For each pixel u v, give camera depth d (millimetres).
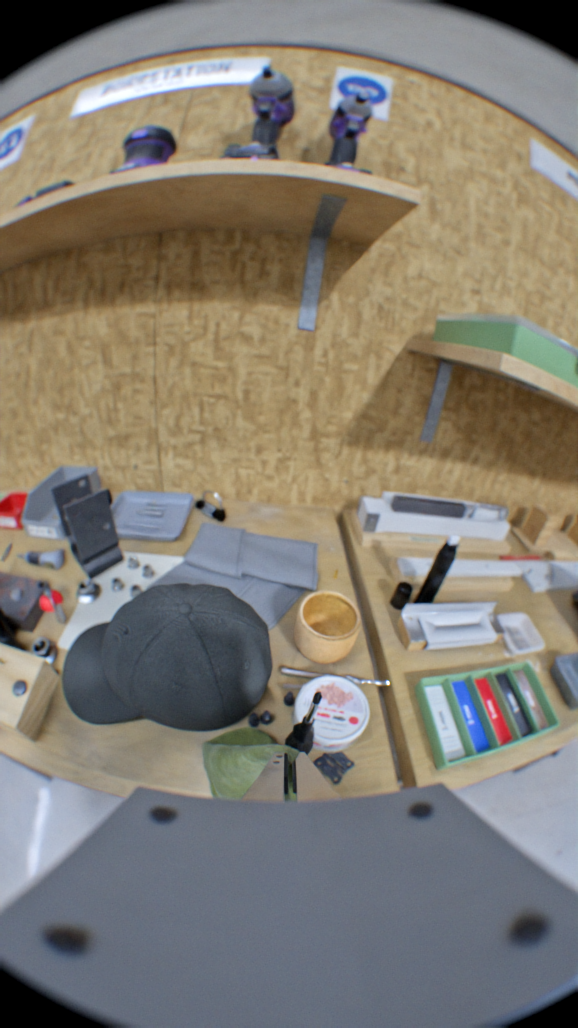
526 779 826
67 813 555
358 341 507
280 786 112
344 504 707
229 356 508
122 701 267
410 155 282
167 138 170
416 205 220
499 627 423
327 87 180
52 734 222
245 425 587
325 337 501
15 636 276
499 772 252
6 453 546
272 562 503
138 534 504
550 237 344
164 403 545
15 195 199
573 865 411
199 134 238
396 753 311
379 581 523
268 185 219
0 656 234
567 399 284
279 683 345
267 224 349
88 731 242
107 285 395
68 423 537
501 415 595
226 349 501
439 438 625
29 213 152
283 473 653
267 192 238
